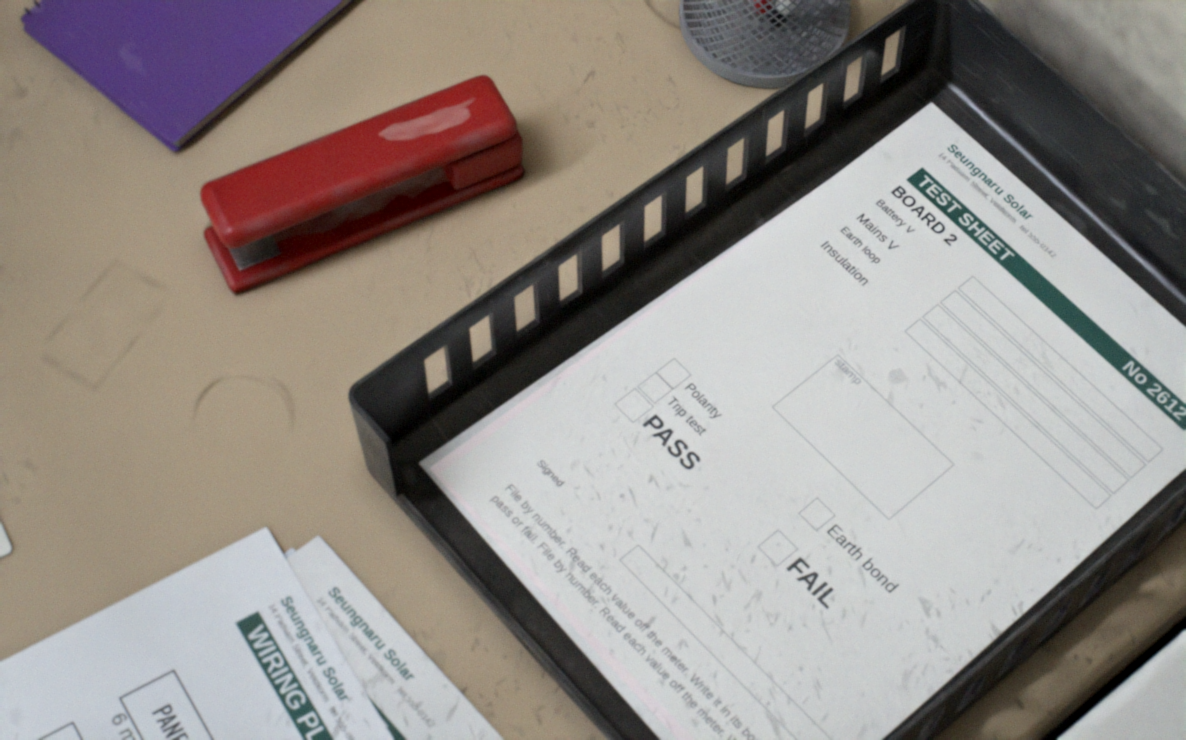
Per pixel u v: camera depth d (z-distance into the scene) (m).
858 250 1.157
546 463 1.082
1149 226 1.155
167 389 1.089
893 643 1.051
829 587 1.062
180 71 1.171
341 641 1.031
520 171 1.162
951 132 1.198
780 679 1.037
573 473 1.080
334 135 1.117
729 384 1.112
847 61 1.155
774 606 1.055
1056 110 1.163
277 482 1.070
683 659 1.038
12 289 1.108
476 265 1.140
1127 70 1.165
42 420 1.074
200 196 1.098
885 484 1.092
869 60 1.171
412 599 1.046
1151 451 1.113
